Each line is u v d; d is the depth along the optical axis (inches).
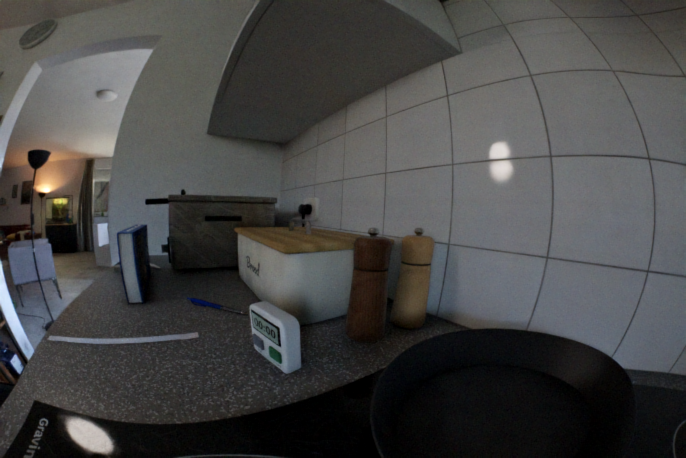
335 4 7.28
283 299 12.42
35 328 21.92
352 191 21.46
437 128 13.54
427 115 14.04
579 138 6.58
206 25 24.46
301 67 14.52
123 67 38.52
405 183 16.22
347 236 16.95
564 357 5.54
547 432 2.32
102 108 60.51
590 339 5.79
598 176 6.15
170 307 12.82
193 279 19.44
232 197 23.04
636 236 4.55
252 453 3.36
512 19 6.26
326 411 5.71
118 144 23.20
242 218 23.86
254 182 36.35
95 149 113.23
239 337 10.59
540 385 5.11
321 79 16.50
